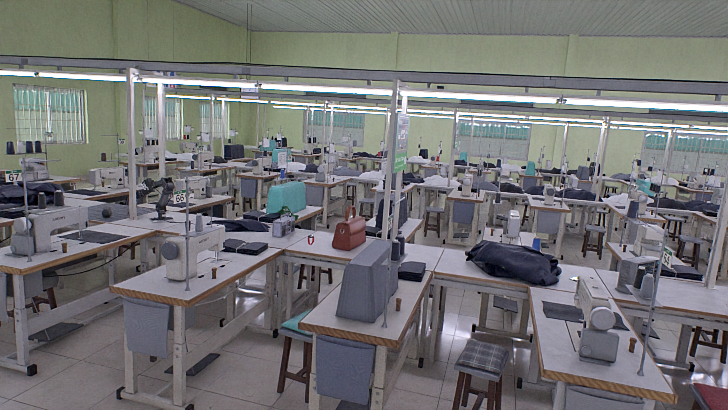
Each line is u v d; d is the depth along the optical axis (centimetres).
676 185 1130.8
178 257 286.9
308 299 427.2
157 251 416.4
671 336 439.9
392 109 353.6
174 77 418.0
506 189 806.6
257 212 482.5
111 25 1123.0
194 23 1411.5
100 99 1115.6
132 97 419.0
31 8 935.0
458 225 867.4
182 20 1359.4
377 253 271.4
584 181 1097.1
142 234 391.9
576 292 265.7
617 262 480.2
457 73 352.4
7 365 314.0
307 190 769.0
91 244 355.2
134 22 1189.4
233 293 388.5
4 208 427.3
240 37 1650.6
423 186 828.9
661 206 744.1
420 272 320.1
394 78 364.5
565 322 270.1
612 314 221.3
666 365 382.8
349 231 380.7
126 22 1165.1
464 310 468.0
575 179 858.5
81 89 1067.1
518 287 333.5
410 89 361.9
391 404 304.5
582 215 832.2
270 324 383.1
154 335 269.1
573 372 212.5
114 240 368.0
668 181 1163.6
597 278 354.4
